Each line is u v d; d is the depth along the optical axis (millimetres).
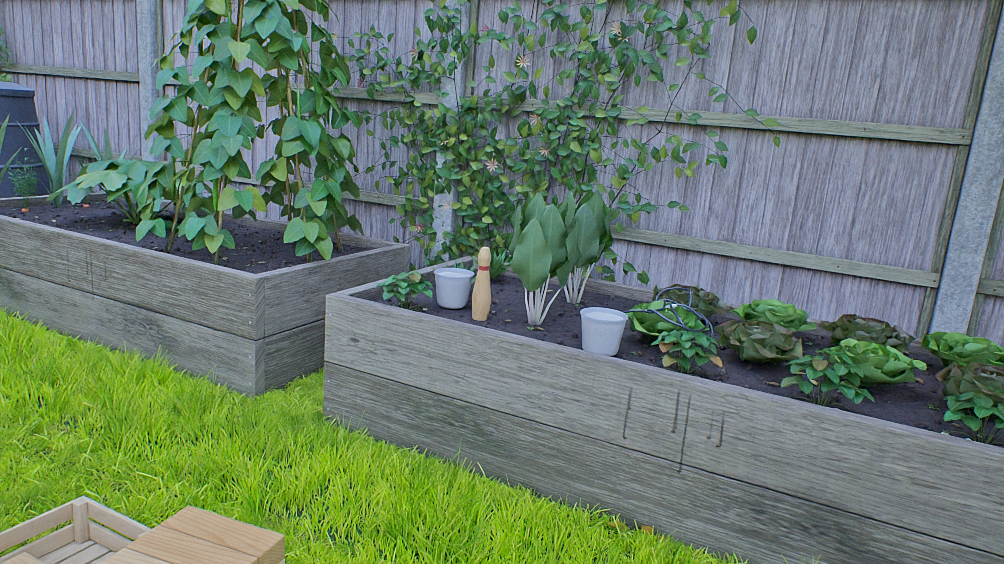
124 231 3070
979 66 2181
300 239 2590
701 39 2481
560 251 2104
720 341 1966
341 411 2236
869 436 1528
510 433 1955
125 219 3243
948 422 1677
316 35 2706
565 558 1685
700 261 2696
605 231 2426
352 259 2756
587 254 2385
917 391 1876
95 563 1525
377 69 3177
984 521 1453
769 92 2488
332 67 2959
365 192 3346
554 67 2844
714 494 1711
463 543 1582
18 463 1899
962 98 2232
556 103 2830
